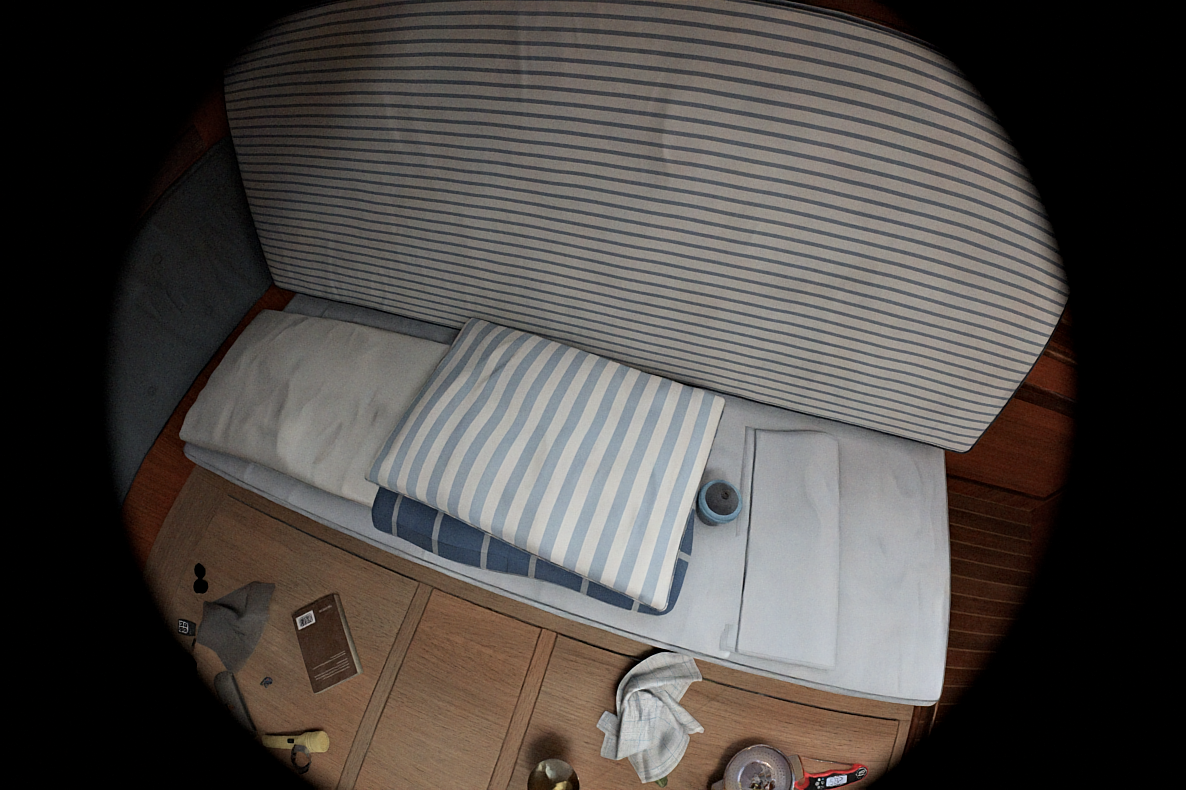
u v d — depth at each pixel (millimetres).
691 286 782
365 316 1142
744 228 692
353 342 980
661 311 830
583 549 605
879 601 744
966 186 549
